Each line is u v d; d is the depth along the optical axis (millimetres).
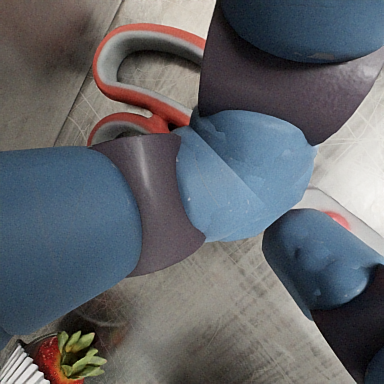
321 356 78
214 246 88
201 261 91
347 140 68
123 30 80
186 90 85
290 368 82
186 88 85
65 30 82
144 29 77
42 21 74
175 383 103
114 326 113
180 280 96
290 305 80
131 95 82
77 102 106
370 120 65
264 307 83
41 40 78
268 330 84
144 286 103
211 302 91
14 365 93
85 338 111
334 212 61
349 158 68
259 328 85
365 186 68
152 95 78
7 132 91
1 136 90
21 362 94
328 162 70
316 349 78
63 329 129
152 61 89
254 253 82
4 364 98
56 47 83
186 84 85
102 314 116
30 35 74
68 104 105
